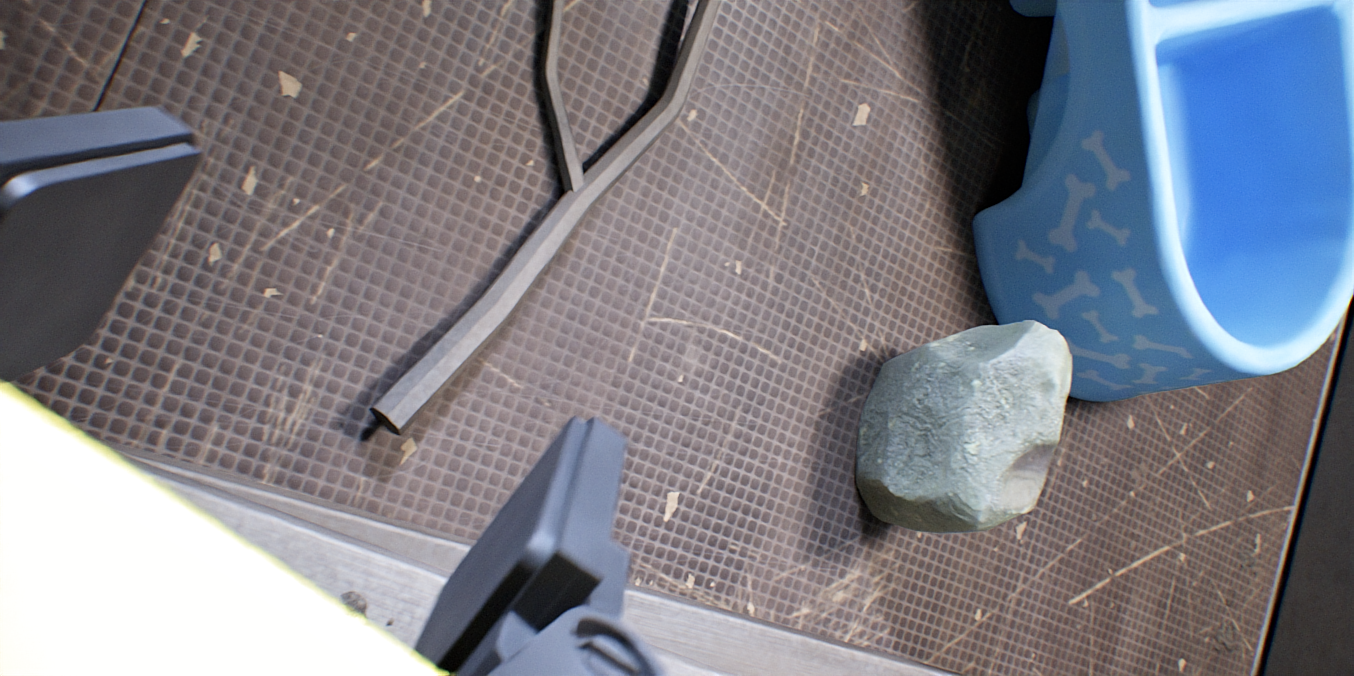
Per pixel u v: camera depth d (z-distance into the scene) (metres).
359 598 0.297
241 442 0.322
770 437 0.423
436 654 0.108
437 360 0.338
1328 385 0.634
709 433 0.408
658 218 0.393
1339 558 0.593
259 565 0.063
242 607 0.058
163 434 0.311
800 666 0.407
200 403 0.315
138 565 0.055
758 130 0.414
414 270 0.347
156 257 0.308
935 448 0.406
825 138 0.431
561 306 0.374
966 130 0.471
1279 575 0.615
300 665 0.057
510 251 0.363
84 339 0.133
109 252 0.121
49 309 0.116
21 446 0.057
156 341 0.309
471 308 0.351
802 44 0.423
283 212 0.325
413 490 0.349
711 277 0.406
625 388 0.388
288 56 0.324
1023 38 0.488
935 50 0.460
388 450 0.345
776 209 0.420
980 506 0.394
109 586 0.052
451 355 0.340
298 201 0.327
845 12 0.434
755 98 0.413
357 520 0.319
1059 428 0.394
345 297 0.336
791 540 0.430
